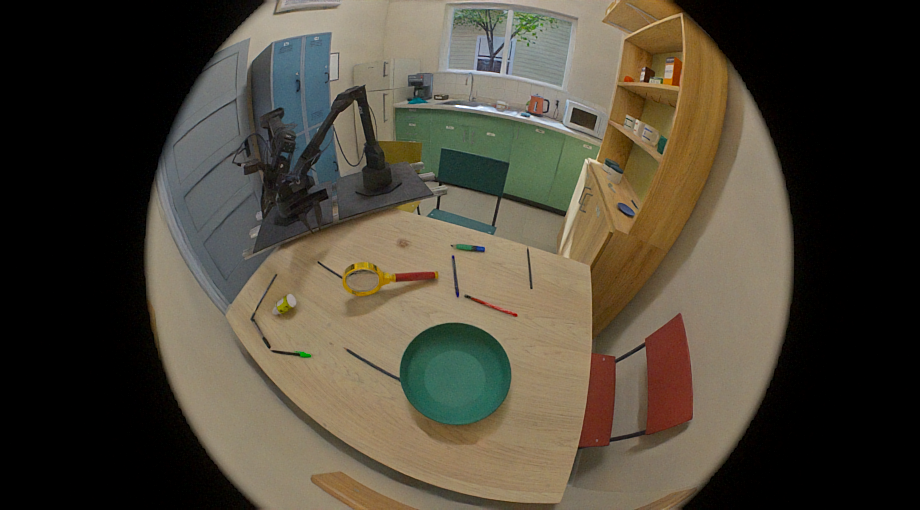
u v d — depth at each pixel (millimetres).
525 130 1795
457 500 295
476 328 483
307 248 665
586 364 485
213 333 261
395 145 1221
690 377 339
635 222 694
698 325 419
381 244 712
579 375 465
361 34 1426
